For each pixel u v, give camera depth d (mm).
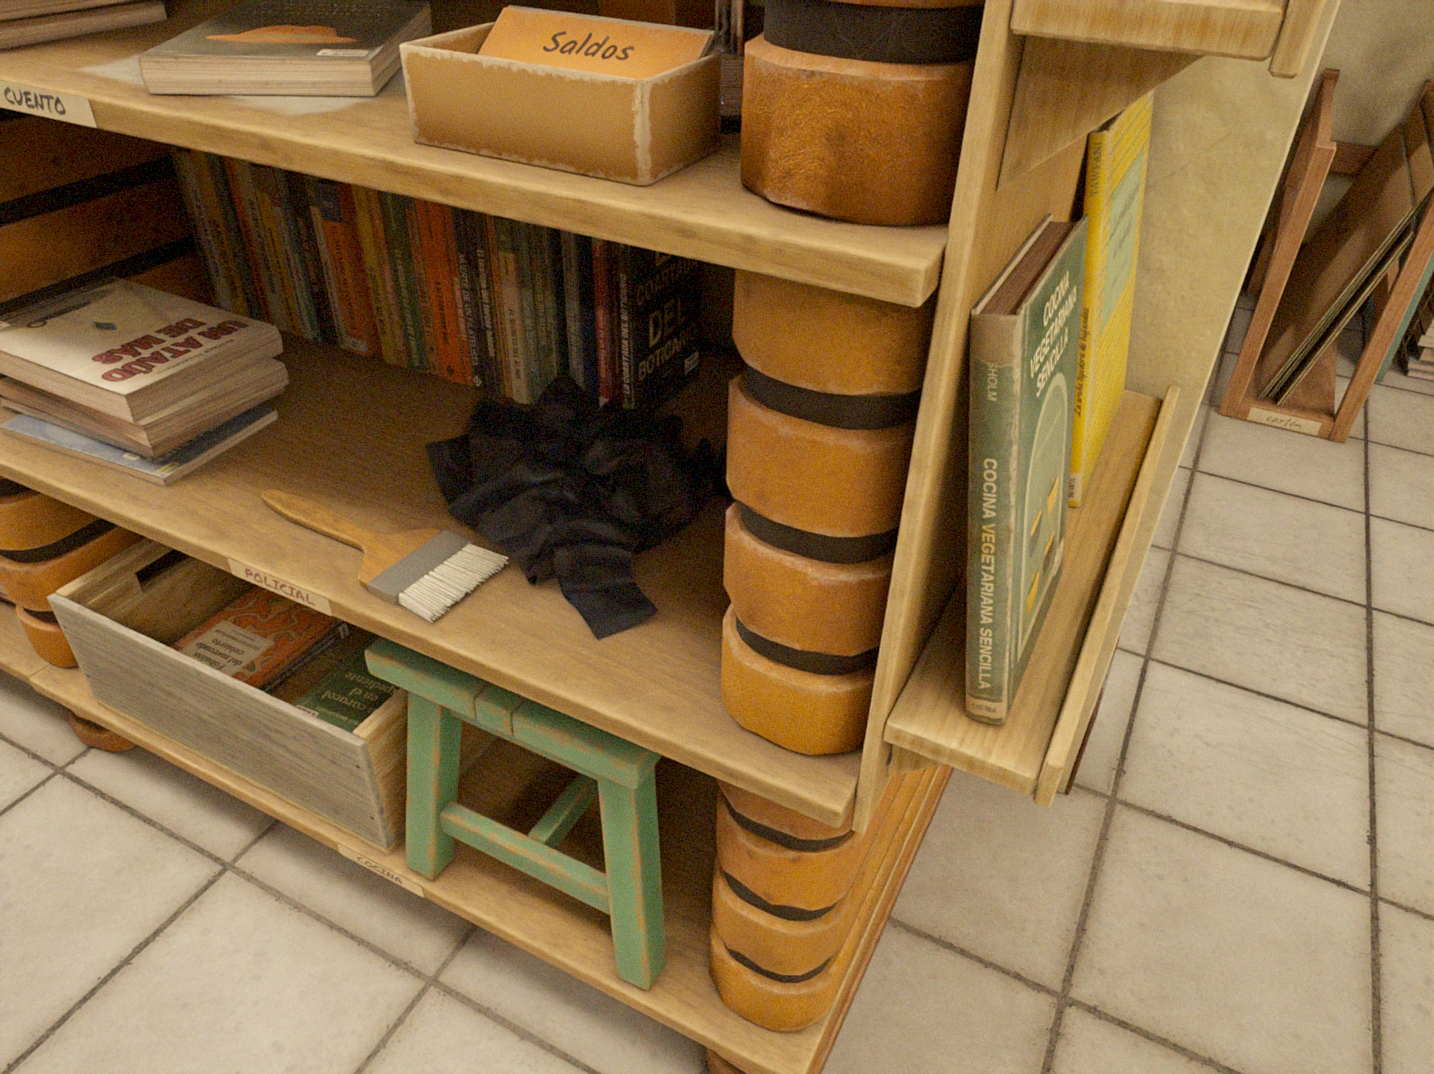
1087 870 1132
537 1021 975
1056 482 600
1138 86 382
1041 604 621
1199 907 1098
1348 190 2278
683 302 960
